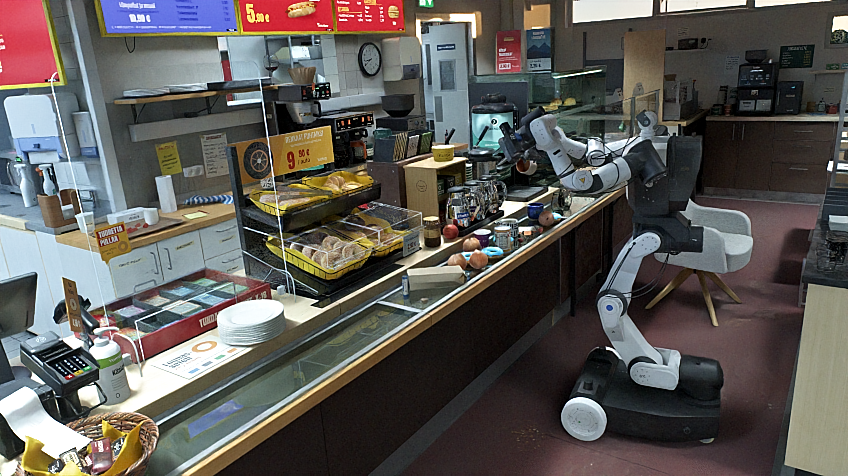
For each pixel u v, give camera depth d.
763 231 5.500
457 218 2.770
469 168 3.043
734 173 6.647
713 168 6.757
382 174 2.912
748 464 2.524
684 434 2.618
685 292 4.284
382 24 5.441
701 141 2.410
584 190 2.285
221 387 1.718
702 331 3.698
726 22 6.804
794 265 4.649
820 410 2.233
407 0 5.824
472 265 2.504
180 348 1.842
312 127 4.434
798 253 4.896
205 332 1.938
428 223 2.616
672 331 3.723
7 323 1.706
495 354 3.215
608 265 4.558
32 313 1.780
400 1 5.612
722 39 6.873
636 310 4.048
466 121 7.141
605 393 2.786
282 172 2.531
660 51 6.078
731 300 4.105
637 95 6.338
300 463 2.067
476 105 3.417
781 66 6.610
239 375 1.777
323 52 5.182
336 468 2.230
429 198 2.833
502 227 2.732
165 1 3.736
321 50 5.317
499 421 2.931
